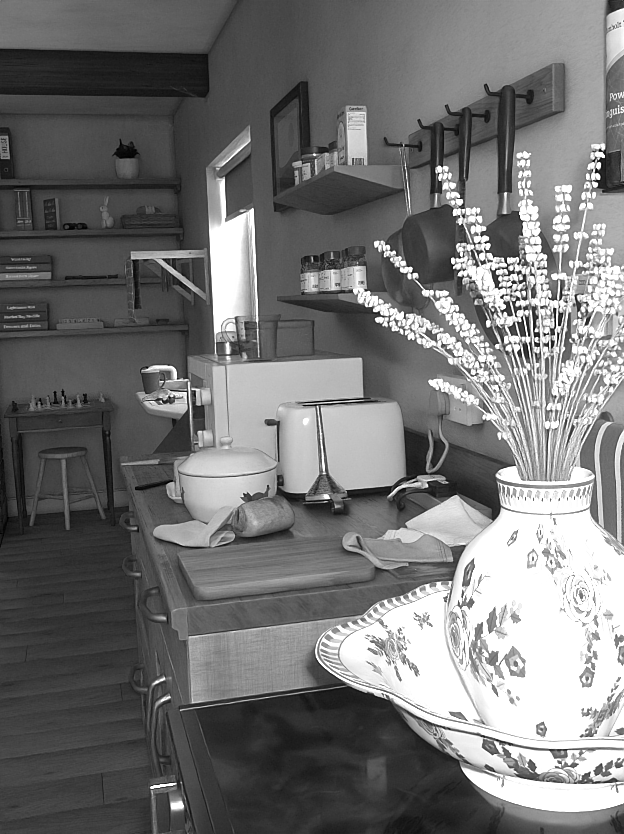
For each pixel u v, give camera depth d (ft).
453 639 2.505
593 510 4.138
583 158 4.505
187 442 9.897
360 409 6.398
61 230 18.756
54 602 14.023
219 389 7.035
